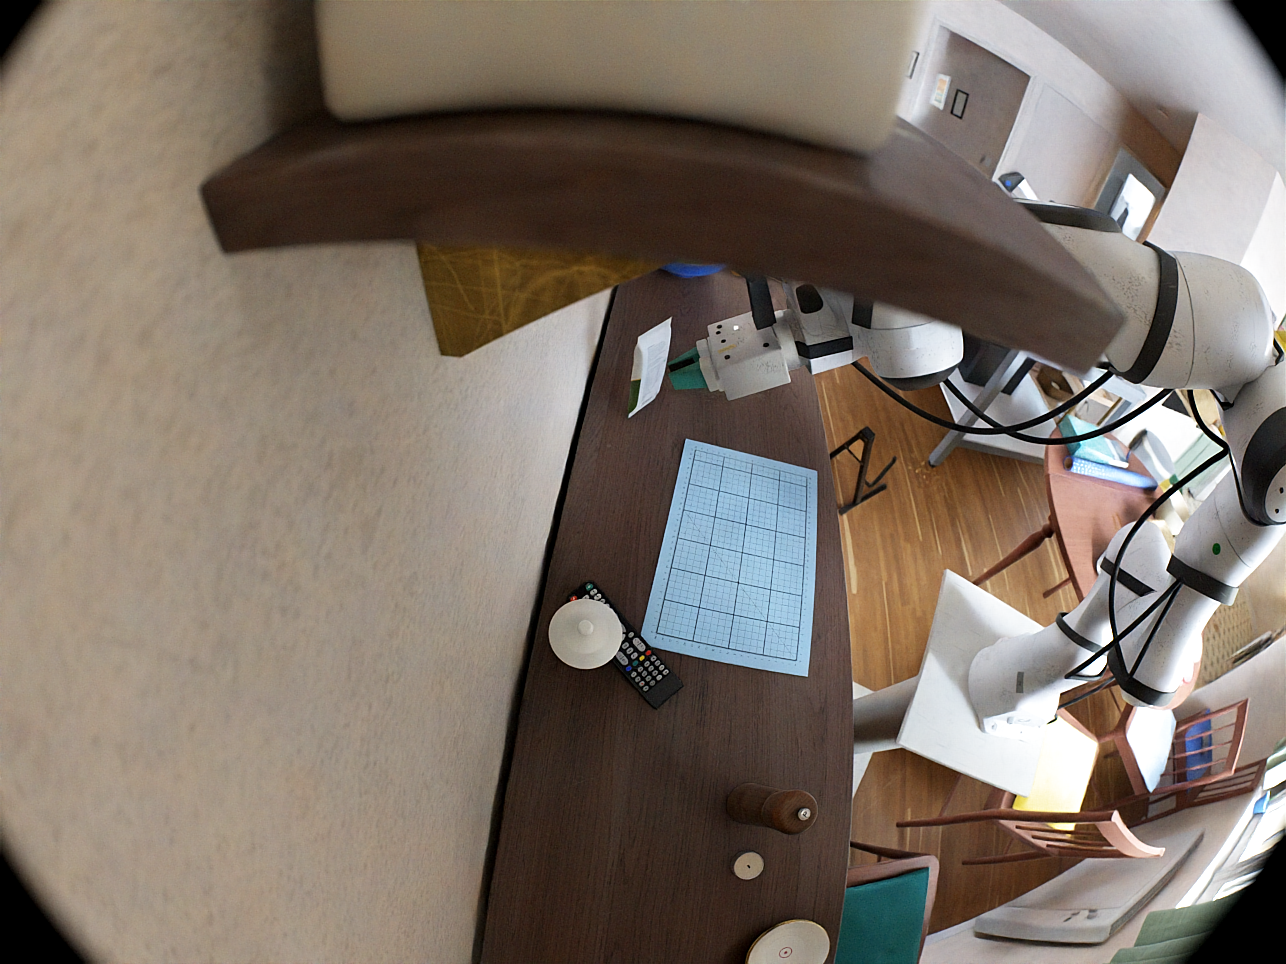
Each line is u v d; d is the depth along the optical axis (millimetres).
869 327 361
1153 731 709
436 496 257
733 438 819
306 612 137
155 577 68
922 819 943
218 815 71
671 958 331
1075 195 2378
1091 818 395
